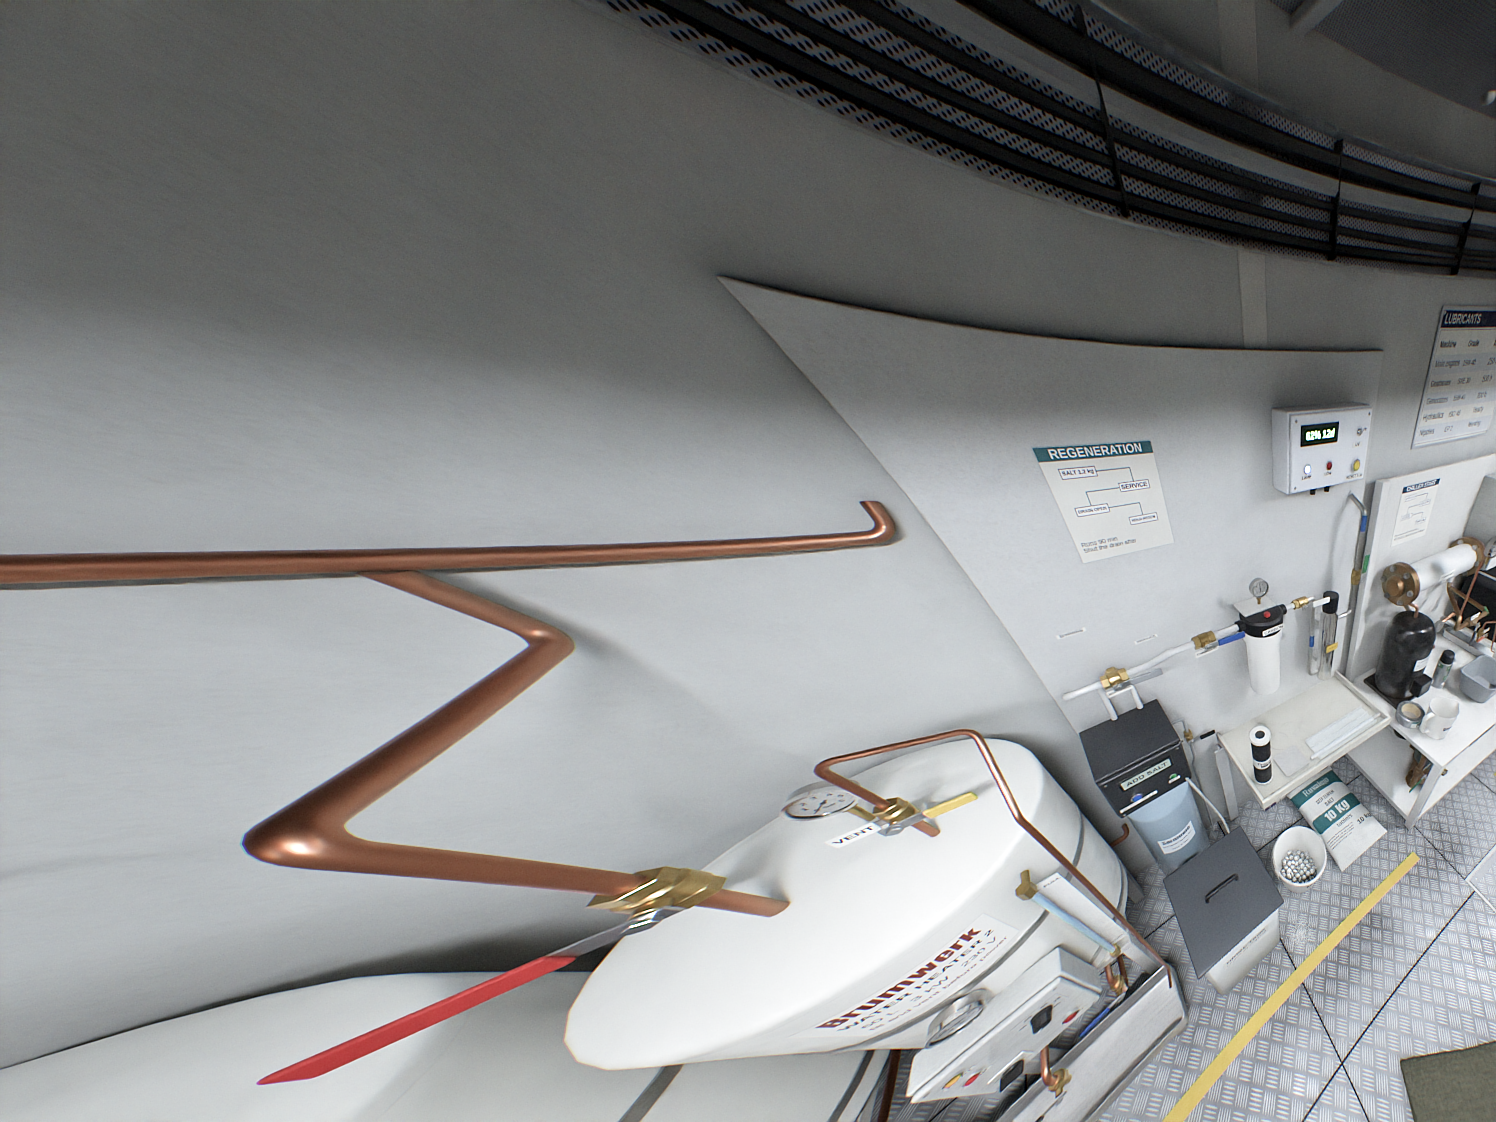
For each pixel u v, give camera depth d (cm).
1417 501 129.0
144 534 45.7
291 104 40.1
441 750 42.3
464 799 59.3
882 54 45.7
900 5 45.8
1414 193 79.2
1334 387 89.3
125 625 47.5
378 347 44.0
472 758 57.5
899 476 57.1
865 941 54.1
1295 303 76.7
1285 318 76.9
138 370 42.6
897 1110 122.7
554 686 56.4
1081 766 109.2
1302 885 142.5
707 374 48.9
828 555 59.3
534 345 45.6
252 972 61.7
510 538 50.0
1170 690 111.2
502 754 58.2
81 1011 59.1
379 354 44.1
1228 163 62.0
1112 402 65.7
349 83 40.2
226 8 38.9
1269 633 103.3
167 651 48.6
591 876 44.3
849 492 57.0
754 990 51.8
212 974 60.7
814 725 69.8
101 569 43.8
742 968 52.5
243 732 51.9
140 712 49.9
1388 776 191.3
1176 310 66.1
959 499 61.5
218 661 49.5
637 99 42.9
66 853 53.1
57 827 52.1
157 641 48.2
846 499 57.2
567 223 43.8
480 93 41.3
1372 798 191.3
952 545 64.0
